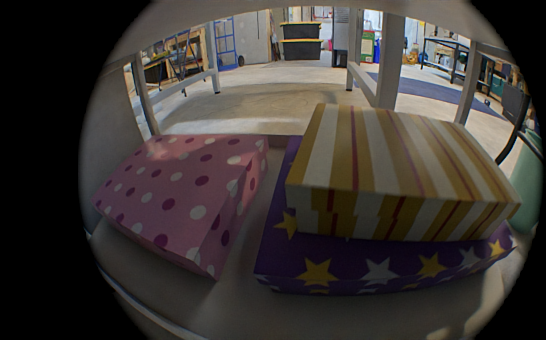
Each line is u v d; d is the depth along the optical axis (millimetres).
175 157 274
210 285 183
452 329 123
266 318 160
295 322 158
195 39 2537
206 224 176
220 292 178
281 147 420
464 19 120
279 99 1154
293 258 152
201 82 1990
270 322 157
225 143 303
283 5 229
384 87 425
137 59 280
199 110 1094
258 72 2101
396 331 141
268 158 387
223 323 149
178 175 237
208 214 186
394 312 160
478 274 170
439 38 2411
